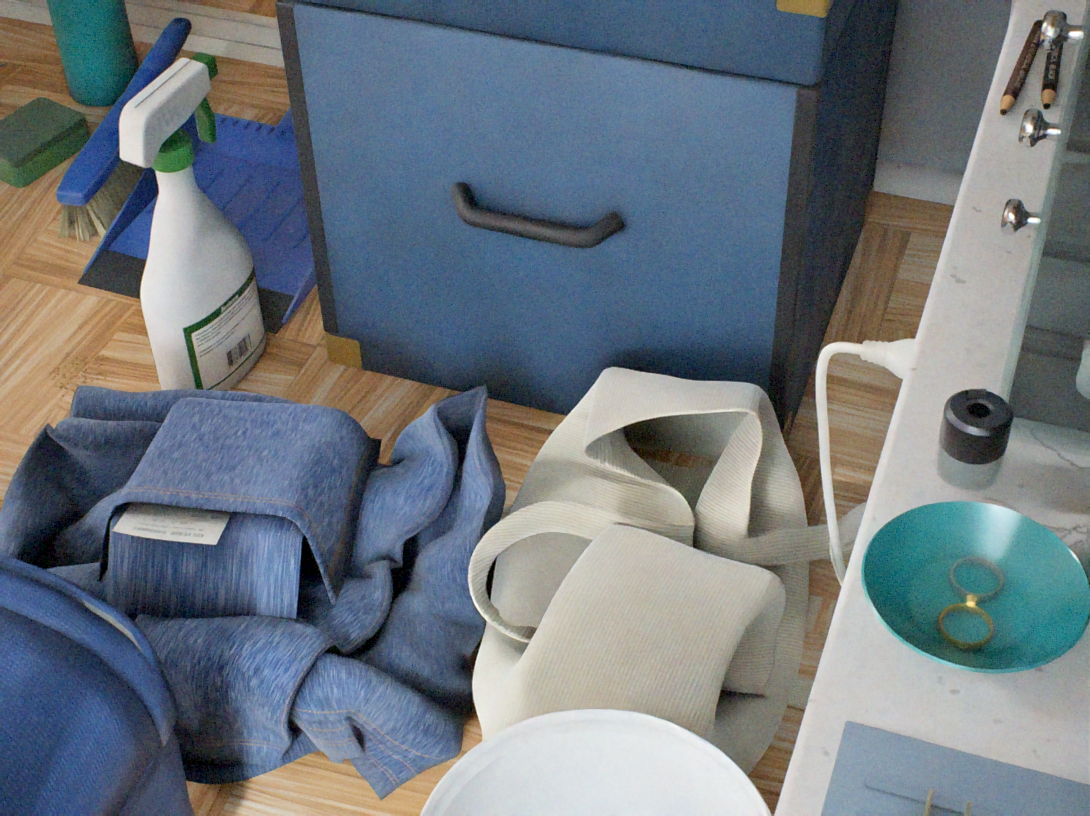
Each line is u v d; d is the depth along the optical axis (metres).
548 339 1.288
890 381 1.360
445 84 1.160
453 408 1.177
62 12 1.607
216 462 1.102
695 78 1.088
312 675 1.044
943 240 1.492
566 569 1.163
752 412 1.087
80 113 1.614
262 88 1.698
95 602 0.901
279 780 1.096
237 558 1.065
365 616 1.094
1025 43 0.916
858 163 1.362
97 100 1.671
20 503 1.172
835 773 0.583
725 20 1.052
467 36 1.128
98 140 1.528
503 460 1.305
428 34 1.137
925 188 1.531
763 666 1.094
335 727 1.042
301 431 1.134
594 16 1.083
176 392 1.227
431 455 1.168
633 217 1.181
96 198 1.502
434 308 1.307
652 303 1.228
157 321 1.292
